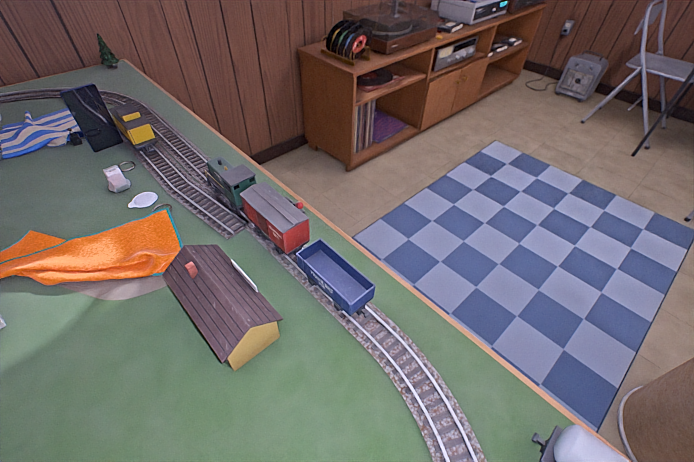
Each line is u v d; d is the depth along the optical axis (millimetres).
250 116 1958
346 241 721
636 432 1101
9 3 1117
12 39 1165
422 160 2258
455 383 523
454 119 2646
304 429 476
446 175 2139
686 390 959
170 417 484
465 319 1446
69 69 1308
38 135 942
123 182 795
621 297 1538
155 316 592
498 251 1713
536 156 2315
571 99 2925
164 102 1134
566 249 1731
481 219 1871
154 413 487
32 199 793
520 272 1624
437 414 486
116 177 783
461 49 2298
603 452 390
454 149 2356
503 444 468
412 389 504
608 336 1405
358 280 589
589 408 1212
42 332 568
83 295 618
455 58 2303
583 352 1355
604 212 1929
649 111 2800
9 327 573
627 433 1137
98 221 748
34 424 474
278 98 2021
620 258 1696
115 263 653
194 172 866
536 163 2248
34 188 820
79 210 771
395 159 2260
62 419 479
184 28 1496
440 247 1724
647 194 2057
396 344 557
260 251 698
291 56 1930
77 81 1232
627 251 1729
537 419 491
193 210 770
